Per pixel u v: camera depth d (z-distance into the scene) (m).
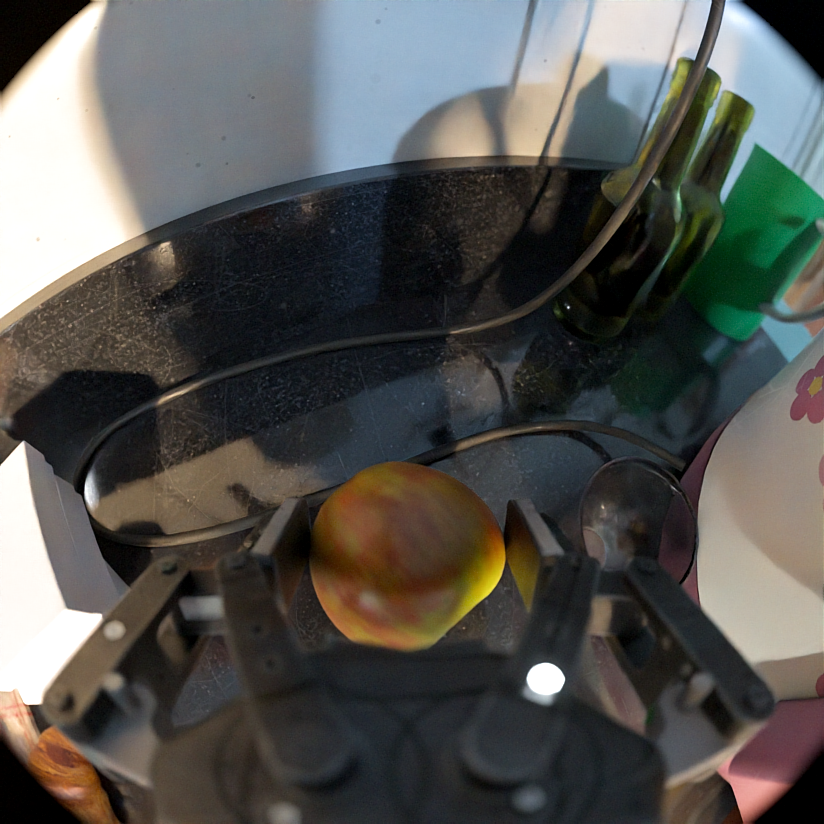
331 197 0.165
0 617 0.065
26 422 0.151
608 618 0.079
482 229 0.230
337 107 0.139
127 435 0.190
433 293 0.265
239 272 0.175
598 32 0.128
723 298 0.263
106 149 0.095
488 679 0.054
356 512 0.115
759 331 0.305
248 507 0.178
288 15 0.086
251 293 0.190
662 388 0.241
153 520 0.167
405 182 0.176
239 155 0.138
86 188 0.103
